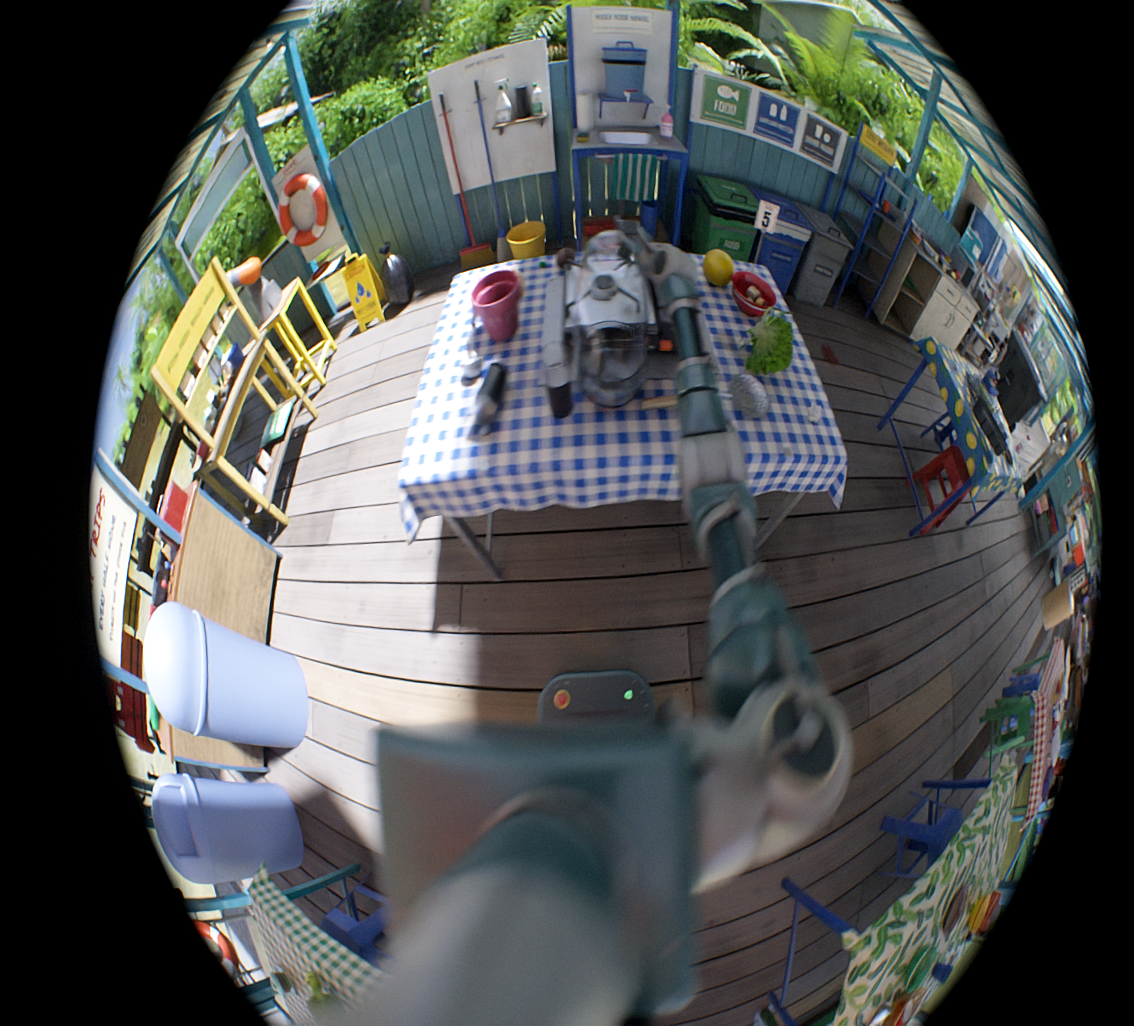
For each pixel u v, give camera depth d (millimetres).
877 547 1374
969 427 792
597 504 820
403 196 1667
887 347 1949
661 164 1721
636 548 1426
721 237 1705
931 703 1039
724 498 363
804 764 149
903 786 922
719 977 745
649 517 1471
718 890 926
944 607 1208
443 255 2200
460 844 130
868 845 859
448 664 1279
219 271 584
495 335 819
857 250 1577
